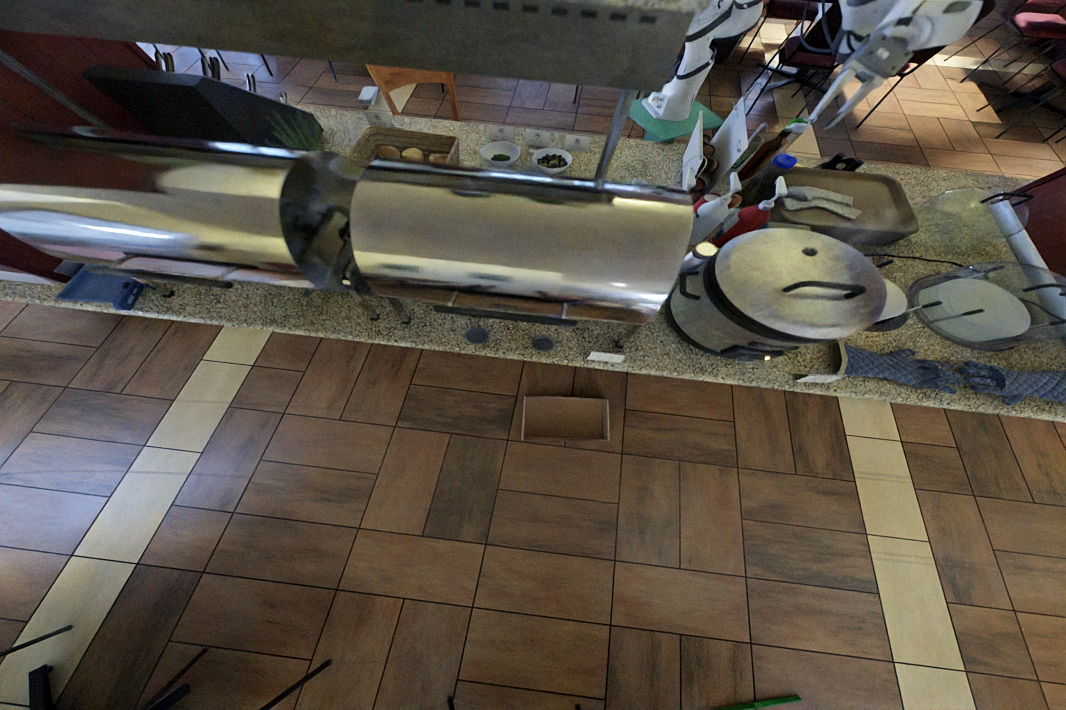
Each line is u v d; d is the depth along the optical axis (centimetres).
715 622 134.7
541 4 42.9
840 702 125.6
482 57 50.1
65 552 138.1
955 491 158.7
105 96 94.7
